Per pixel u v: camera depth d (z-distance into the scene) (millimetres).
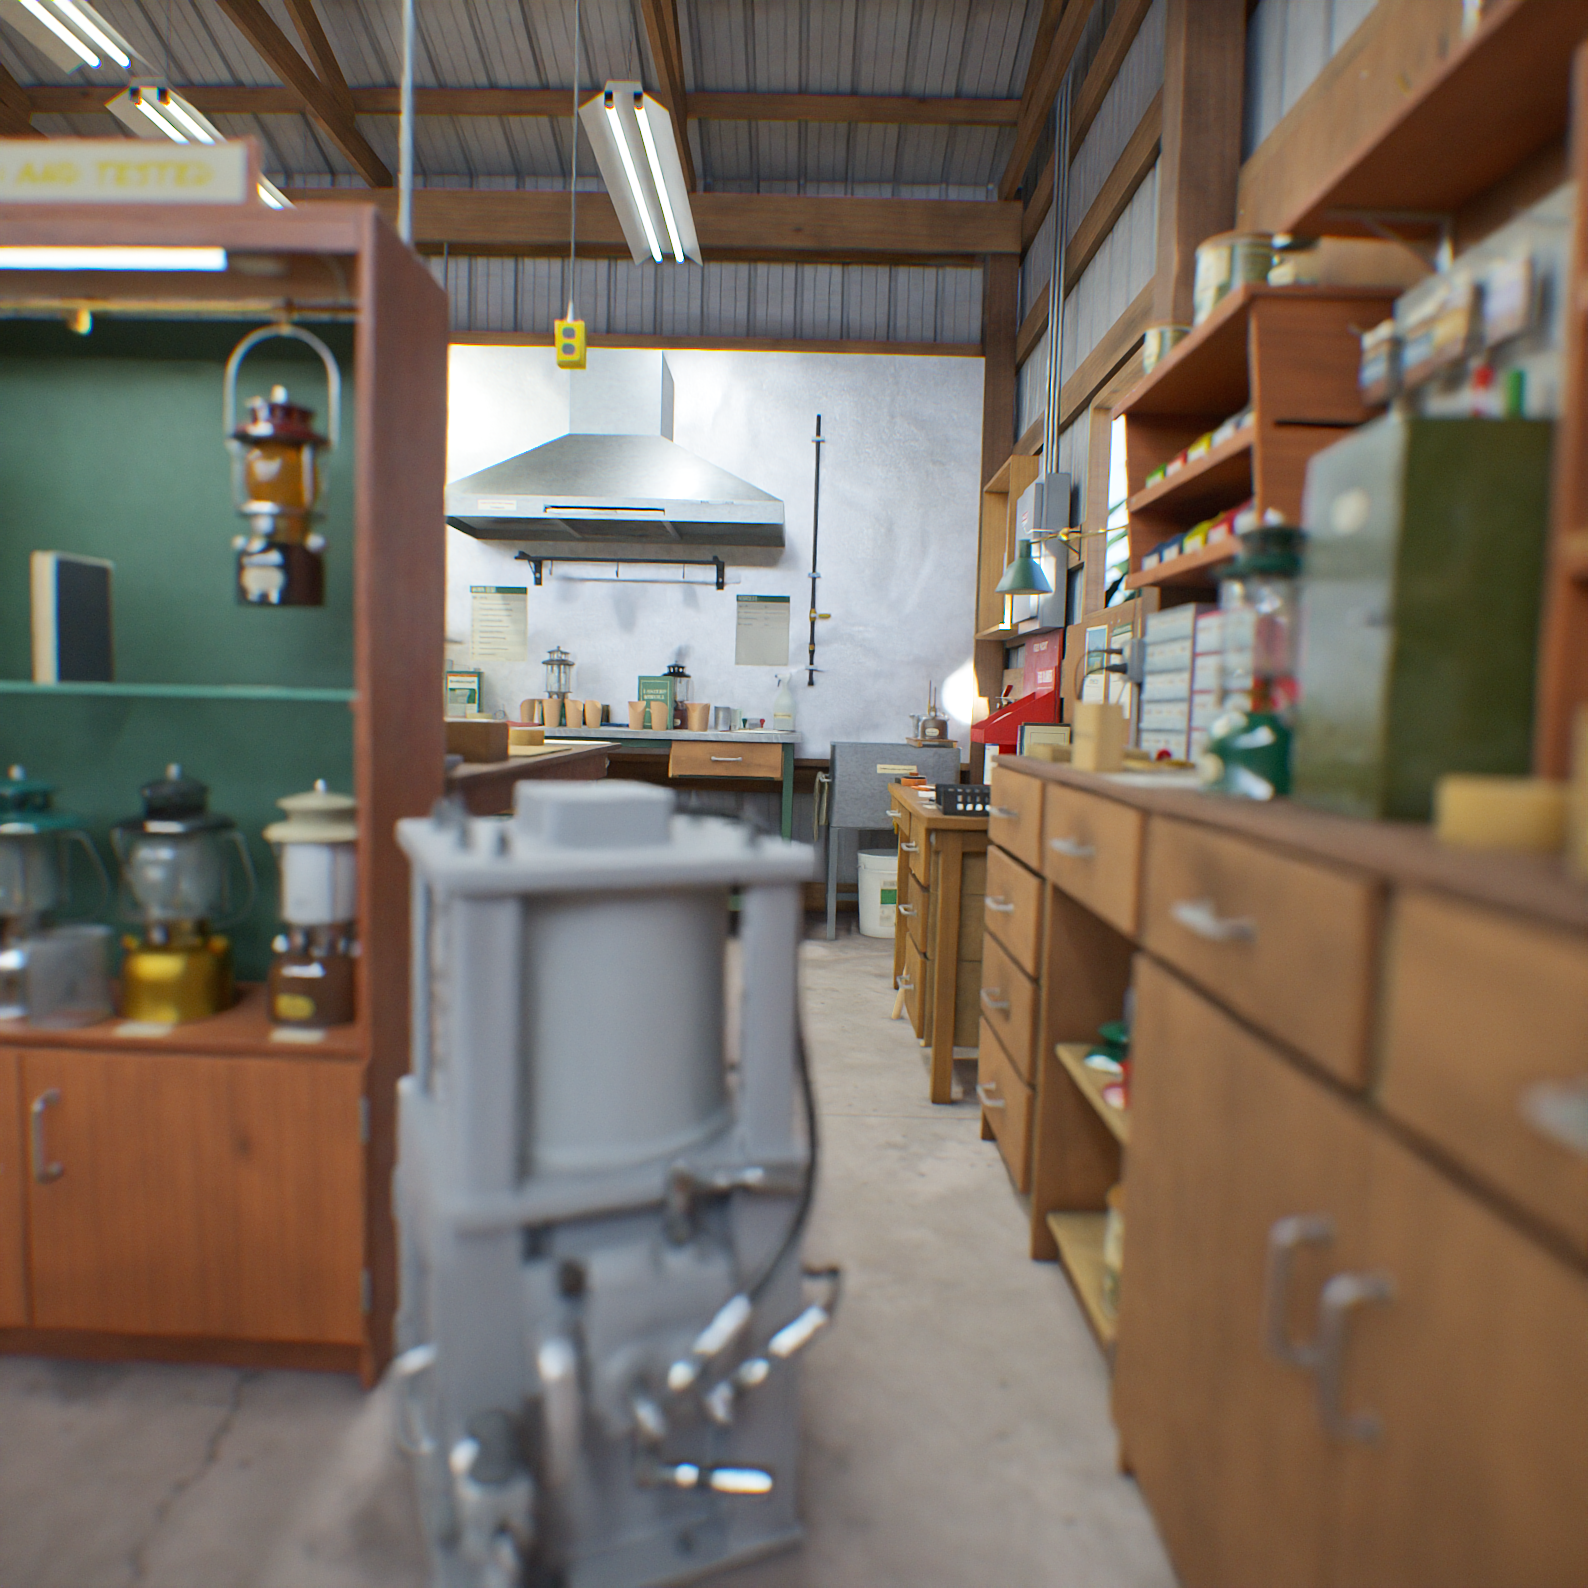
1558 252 1368
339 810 1702
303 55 4745
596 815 1299
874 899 4983
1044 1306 1911
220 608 1853
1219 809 1195
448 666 5369
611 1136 1254
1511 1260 665
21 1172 1581
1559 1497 613
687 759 4701
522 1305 1197
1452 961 740
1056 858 1894
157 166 1511
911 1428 1573
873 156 5207
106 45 3094
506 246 5375
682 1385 1105
